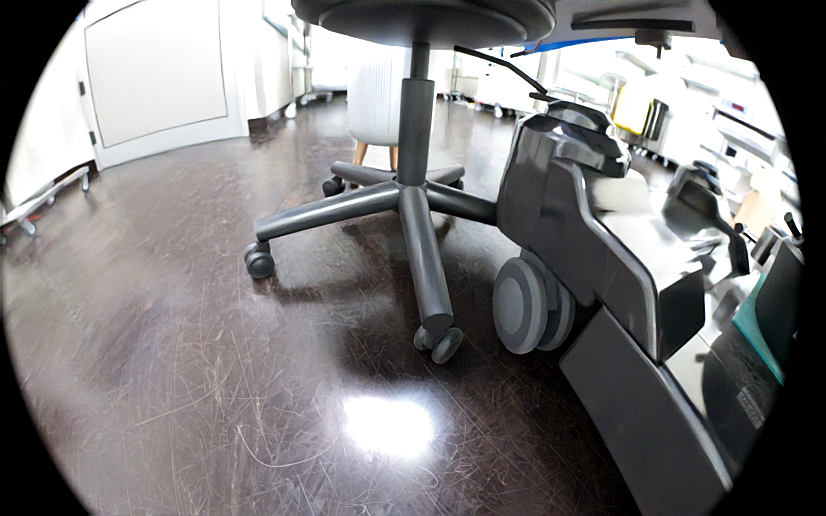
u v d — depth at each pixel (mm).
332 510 178
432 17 213
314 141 1198
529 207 232
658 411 113
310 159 955
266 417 245
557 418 256
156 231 524
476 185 816
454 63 3476
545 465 212
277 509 169
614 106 2636
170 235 513
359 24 248
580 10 371
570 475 198
